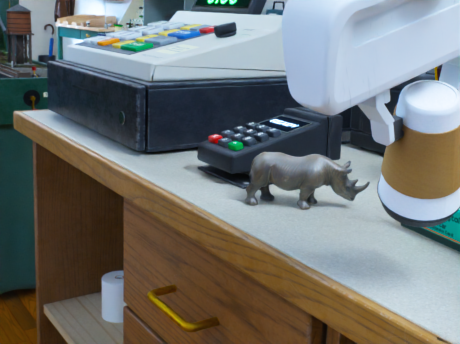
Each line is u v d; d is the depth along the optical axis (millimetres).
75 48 1184
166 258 784
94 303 1340
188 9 4203
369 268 552
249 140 801
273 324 608
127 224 874
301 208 706
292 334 584
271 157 710
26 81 2286
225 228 642
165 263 787
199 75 978
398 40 421
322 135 856
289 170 701
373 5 388
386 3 399
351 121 1034
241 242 618
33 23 7775
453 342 434
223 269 676
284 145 821
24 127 1200
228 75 1008
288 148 826
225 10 1227
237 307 658
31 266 2454
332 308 515
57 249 1325
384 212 710
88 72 1057
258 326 629
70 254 1343
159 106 925
